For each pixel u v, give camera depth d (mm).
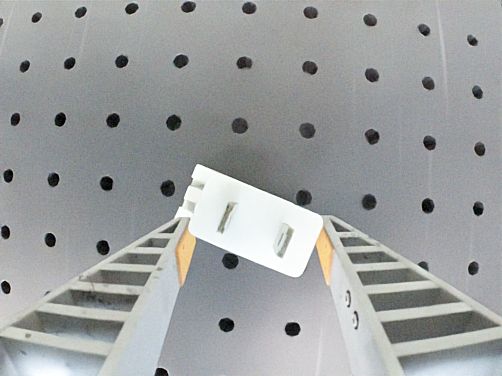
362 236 95
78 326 61
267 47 129
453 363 51
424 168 125
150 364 64
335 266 87
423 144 126
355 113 127
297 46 128
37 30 131
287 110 127
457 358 50
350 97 127
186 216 118
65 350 51
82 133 128
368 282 79
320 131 127
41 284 126
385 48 128
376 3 129
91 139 128
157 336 71
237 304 124
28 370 54
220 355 123
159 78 129
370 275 78
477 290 122
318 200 125
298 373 122
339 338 123
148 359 63
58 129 129
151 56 129
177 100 128
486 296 122
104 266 80
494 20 128
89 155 128
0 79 130
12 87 130
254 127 127
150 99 128
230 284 124
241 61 133
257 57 128
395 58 128
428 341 52
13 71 131
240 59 131
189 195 120
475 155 125
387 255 85
